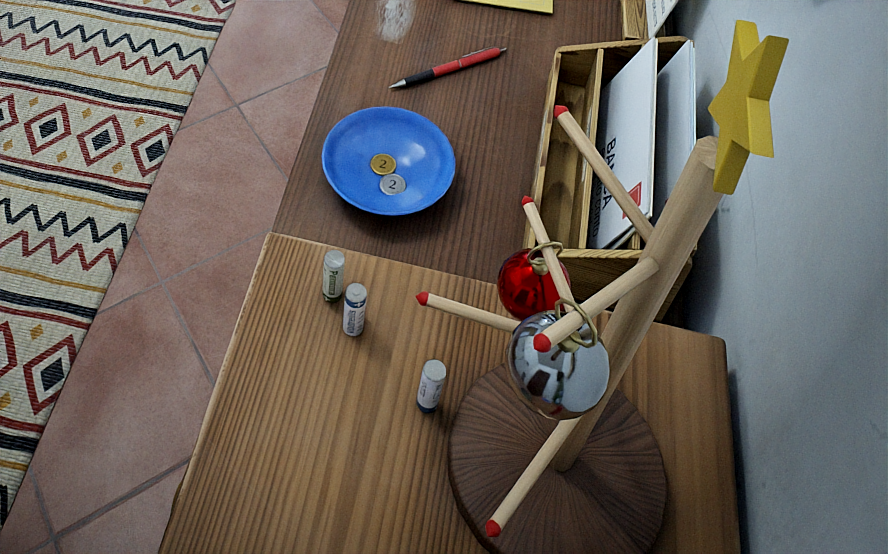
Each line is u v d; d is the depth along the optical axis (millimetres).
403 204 826
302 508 561
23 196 1774
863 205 506
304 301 661
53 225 1729
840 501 469
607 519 545
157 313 1609
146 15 2146
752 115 314
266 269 680
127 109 1938
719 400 615
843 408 484
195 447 587
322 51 2080
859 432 463
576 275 747
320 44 2096
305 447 588
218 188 1803
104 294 1632
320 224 824
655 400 614
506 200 847
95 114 1926
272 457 583
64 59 2039
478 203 844
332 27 2137
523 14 1029
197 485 570
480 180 863
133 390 1509
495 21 1020
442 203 843
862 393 467
